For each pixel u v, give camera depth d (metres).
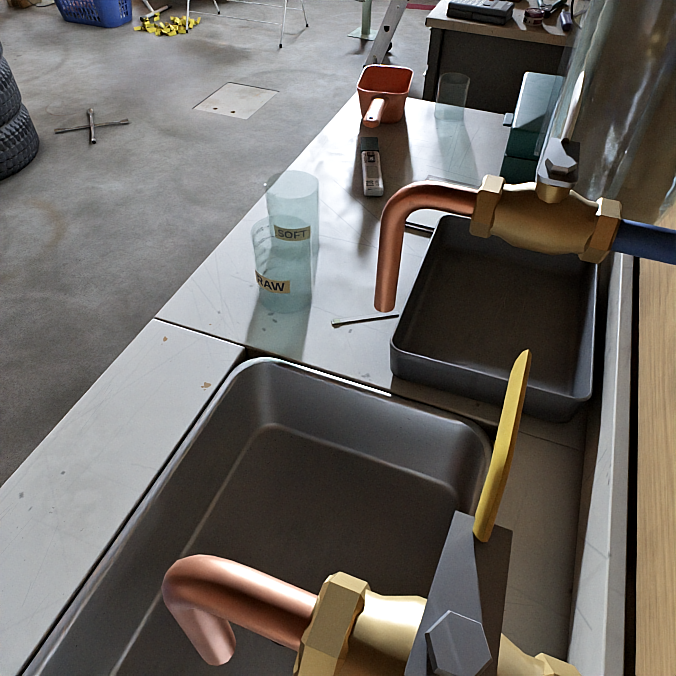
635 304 0.685
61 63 3.344
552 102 0.841
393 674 0.119
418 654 0.110
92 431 0.528
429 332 0.624
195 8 4.131
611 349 0.532
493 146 0.939
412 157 0.908
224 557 0.565
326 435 0.652
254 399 0.630
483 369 0.587
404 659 0.119
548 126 0.785
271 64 3.393
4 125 2.340
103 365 1.688
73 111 2.894
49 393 1.611
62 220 2.212
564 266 0.697
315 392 0.597
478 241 0.716
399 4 2.973
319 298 0.664
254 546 0.574
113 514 0.470
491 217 0.259
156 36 3.699
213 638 0.182
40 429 1.524
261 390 0.624
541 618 0.419
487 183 0.261
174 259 2.053
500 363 0.593
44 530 0.459
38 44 3.557
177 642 0.510
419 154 0.915
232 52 3.521
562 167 0.238
